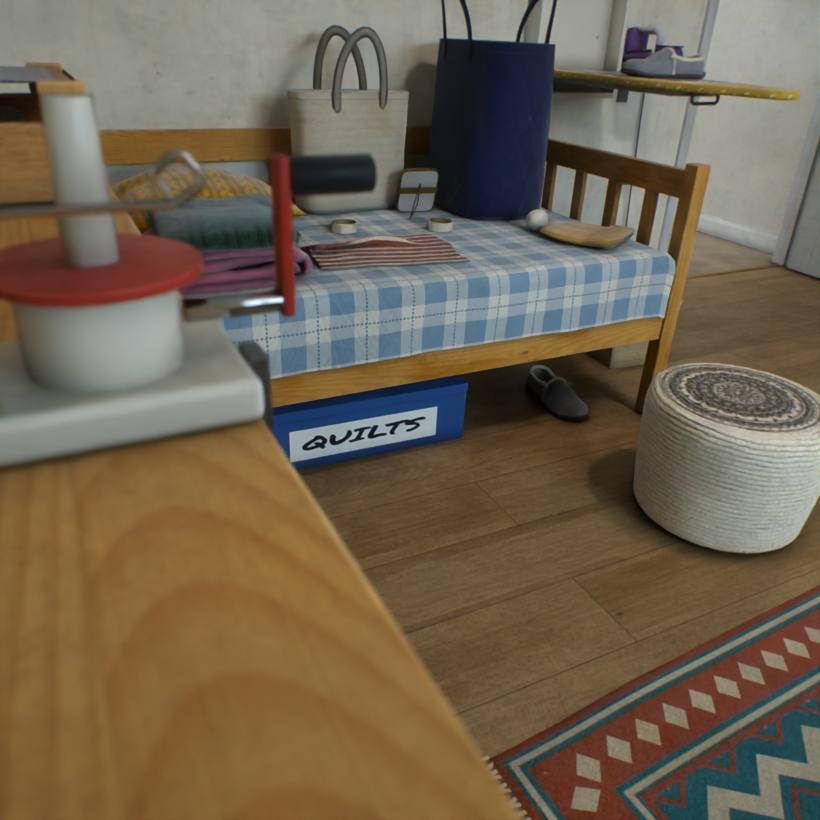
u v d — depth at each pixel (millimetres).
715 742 1121
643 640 1316
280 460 303
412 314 1586
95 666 203
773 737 1134
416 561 1485
